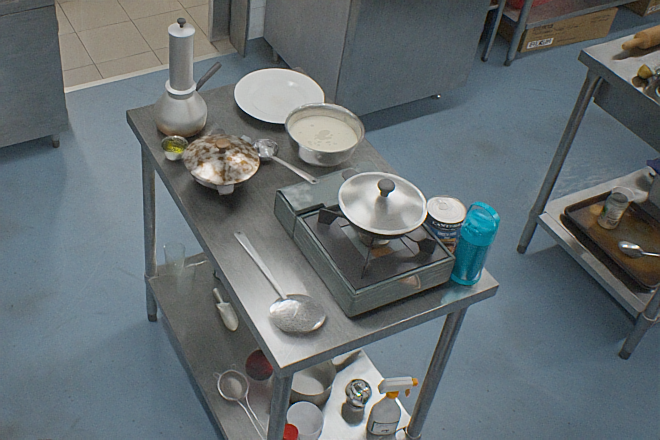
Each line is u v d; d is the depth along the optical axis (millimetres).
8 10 2938
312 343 1683
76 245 3080
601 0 4031
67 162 3430
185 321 2529
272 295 1776
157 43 4114
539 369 2699
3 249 3059
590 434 2524
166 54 4041
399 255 1757
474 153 3514
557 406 2596
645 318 2585
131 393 2607
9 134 3283
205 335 2490
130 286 2935
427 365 2704
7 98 3172
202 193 2012
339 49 3315
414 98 3571
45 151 3480
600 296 2934
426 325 2826
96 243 3089
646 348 2768
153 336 2774
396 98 3521
